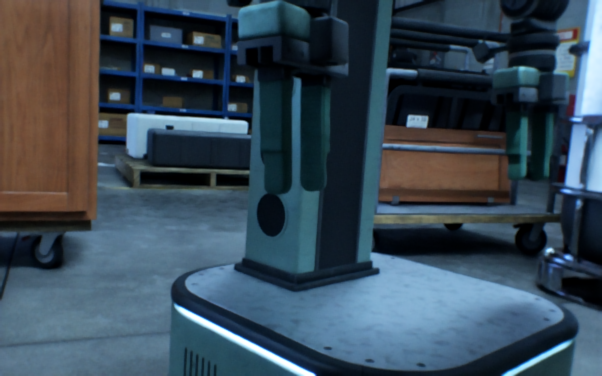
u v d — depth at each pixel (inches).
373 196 33.42
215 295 27.98
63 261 71.47
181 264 73.38
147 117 165.91
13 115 60.85
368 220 33.40
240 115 338.55
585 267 66.33
